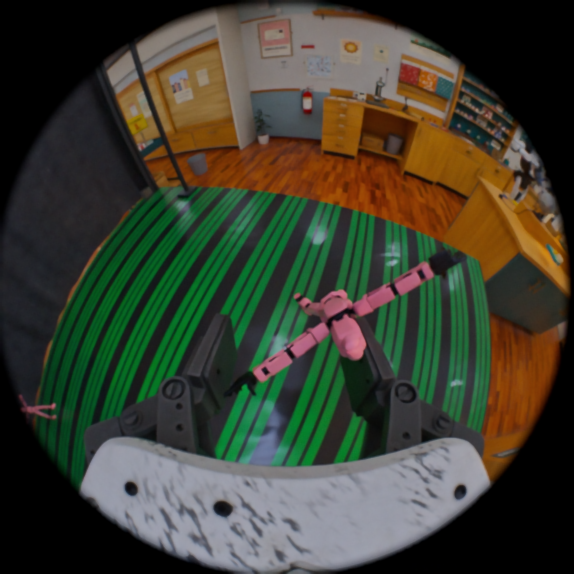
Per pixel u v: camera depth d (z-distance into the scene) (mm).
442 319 312
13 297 168
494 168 1126
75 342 330
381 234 428
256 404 274
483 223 845
